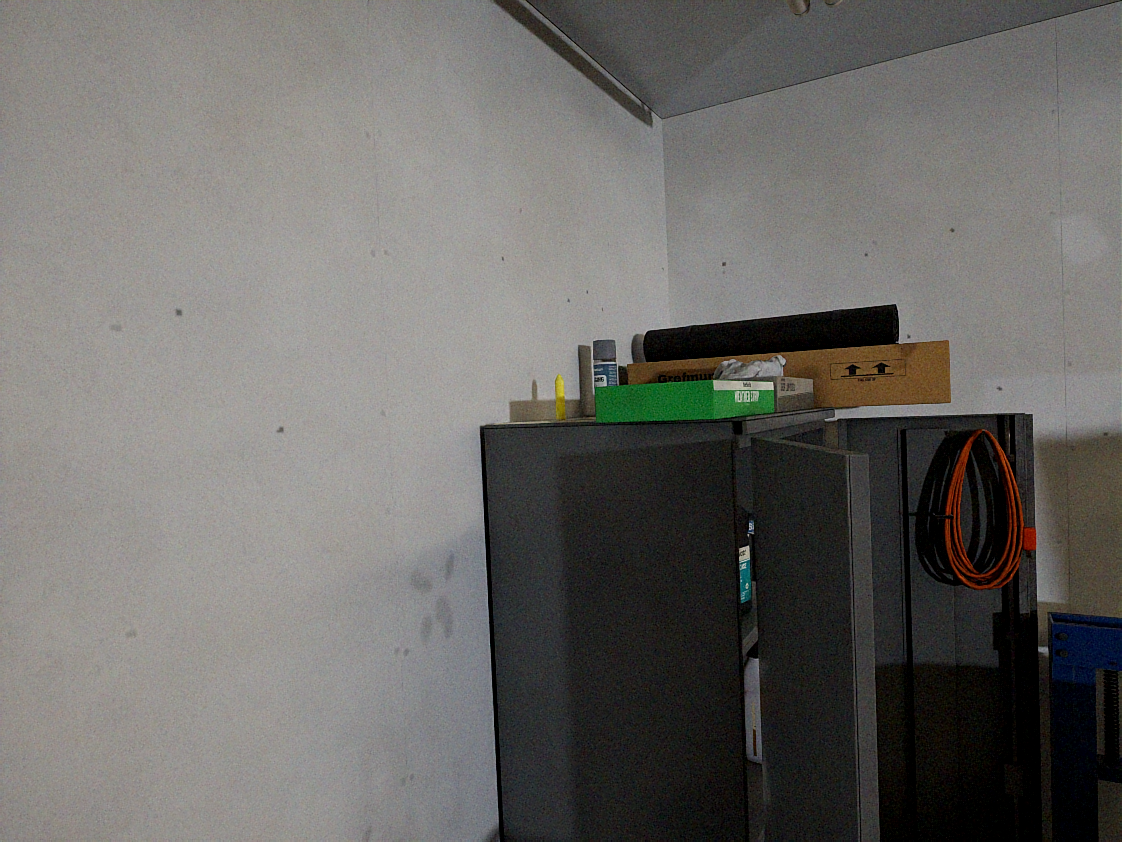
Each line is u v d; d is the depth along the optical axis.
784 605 0.885
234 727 0.861
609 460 1.159
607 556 1.170
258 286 0.905
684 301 2.126
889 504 1.675
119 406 0.754
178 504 0.807
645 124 2.022
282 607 0.925
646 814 1.156
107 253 0.746
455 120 1.265
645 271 1.997
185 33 0.827
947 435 1.607
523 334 1.442
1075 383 1.654
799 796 0.853
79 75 0.726
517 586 1.264
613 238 1.821
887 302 1.848
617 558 1.161
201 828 0.821
